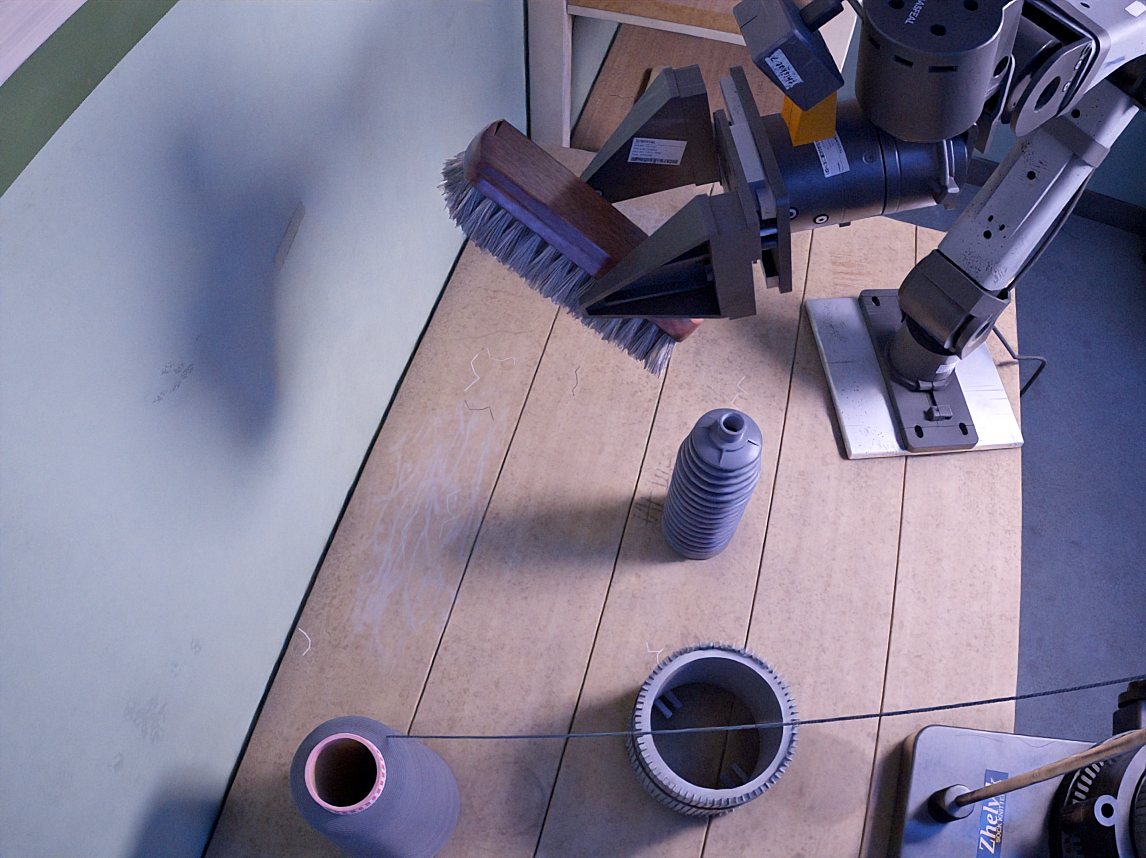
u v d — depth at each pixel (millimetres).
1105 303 1818
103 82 320
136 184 363
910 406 766
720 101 1332
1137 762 515
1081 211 1957
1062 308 1804
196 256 428
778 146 389
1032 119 414
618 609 684
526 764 618
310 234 552
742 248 376
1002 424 769
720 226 369
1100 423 1642
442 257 839
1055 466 1586
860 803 603
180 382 443
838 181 389
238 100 425
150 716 478
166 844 522
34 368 327
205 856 572
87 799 420
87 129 320
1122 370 1717
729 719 638
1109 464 1591
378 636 667
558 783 611
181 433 456
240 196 455
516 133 435
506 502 732
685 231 378
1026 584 1456
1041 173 594
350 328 659
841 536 720
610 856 584
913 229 915
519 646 666
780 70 336
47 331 329
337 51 516
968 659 662
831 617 682
